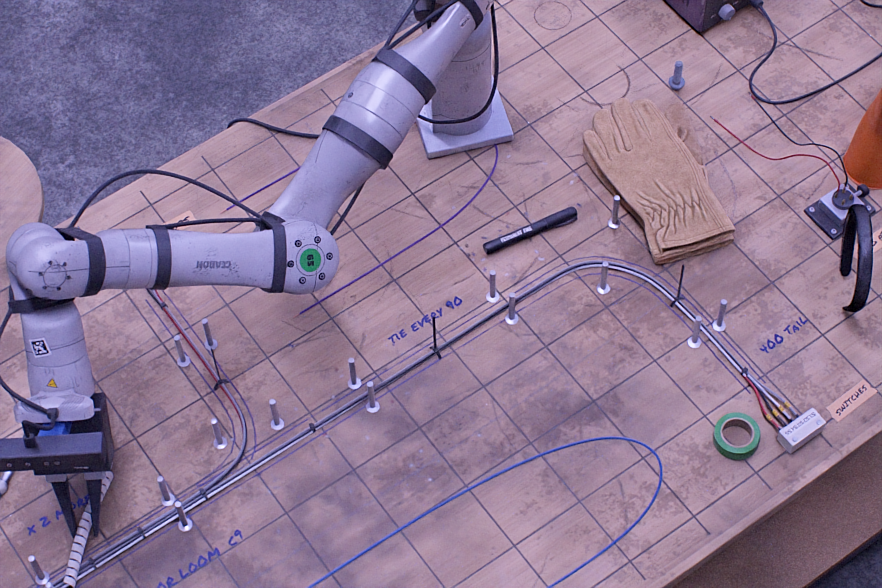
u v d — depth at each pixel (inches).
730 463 85.51
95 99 143.18
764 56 99.20
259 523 84.48
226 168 95.97
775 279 91.13
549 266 91.96
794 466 85.31
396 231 93.41
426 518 84.39
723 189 94.31
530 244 92.73
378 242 93.07
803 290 90.73
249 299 91.37
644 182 92.60
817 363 88.38
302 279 82.39
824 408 86.98
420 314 90.59
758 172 94.85
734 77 98.43
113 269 78.33
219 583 82.84
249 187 95.23
